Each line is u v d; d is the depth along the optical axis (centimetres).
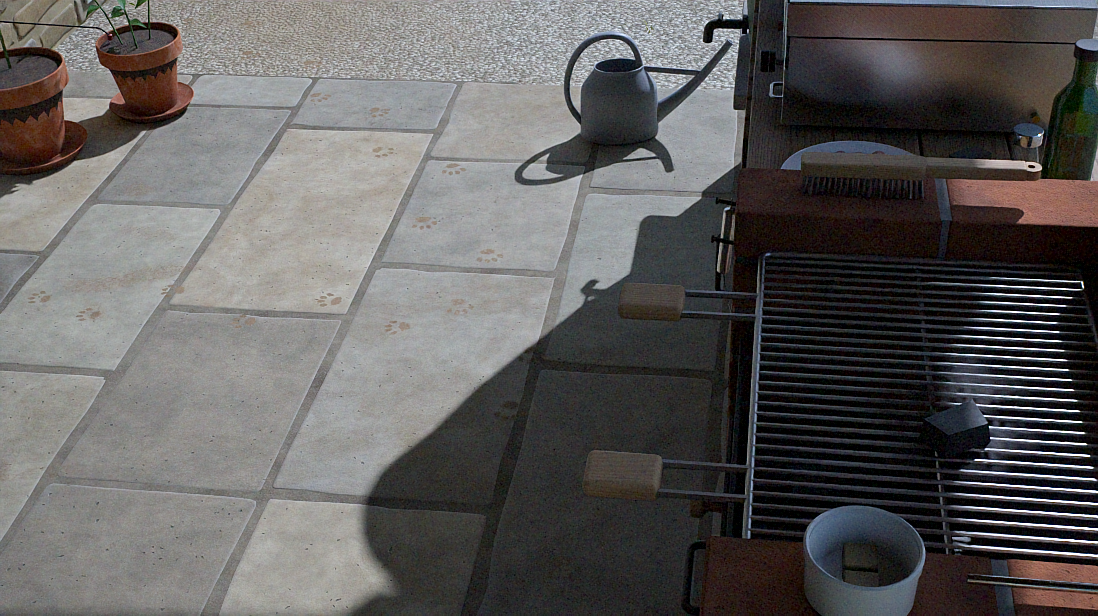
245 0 471.7
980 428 123.1
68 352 304.1
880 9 195.5
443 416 279.5
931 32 196.2
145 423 282.2
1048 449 158.2
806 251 153.7
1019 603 103.2
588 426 274.8
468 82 409.1
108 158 379.5
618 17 444.6
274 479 266.1
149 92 392.8
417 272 324.5
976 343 157.1
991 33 194.9
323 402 285.1
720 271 212.4
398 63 423.1
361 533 252.4
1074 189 152.7
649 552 245.0
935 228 149.4
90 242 342.8
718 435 270.8
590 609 234.5
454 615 234.8
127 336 308.1
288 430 278.3
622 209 343.9
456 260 328.0
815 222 151.3
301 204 353.5
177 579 244.9
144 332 309.4
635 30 435.4
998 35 194.9
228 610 238.2
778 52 232.7
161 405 286.8
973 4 193.2
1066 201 150.7
